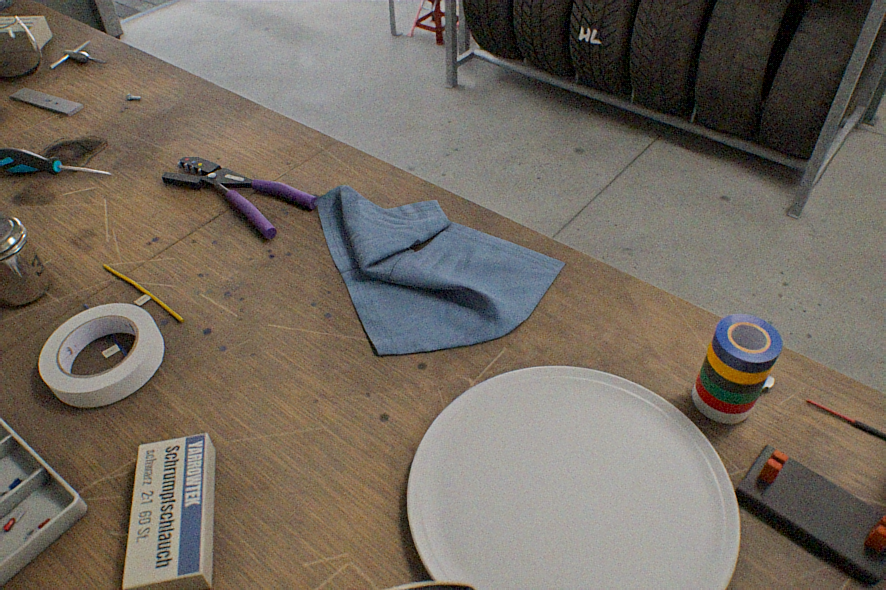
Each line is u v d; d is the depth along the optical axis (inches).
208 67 122.32
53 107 42.33
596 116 107.03
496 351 27.73
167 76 45.23
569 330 28.43
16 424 25.76
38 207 35.41
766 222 87.88
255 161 37.82
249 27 133.85
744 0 81.43
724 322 23.76
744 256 83.43
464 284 29.09
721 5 83.11
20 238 28.72
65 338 27.43
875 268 81.36
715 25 83.64
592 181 95.01
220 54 125.85
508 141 102.62
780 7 80.30
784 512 21.90
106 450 24.86
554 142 102.12
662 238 86.16
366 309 29.43
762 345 23.52
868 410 25.21
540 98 111.36
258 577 21.43
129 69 46.13
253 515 22.93
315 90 115.18
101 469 24.30
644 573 20.71
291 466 24.23
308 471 24.07
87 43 48.18
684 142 101.33
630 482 22.87
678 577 20.64
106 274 31.60
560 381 25.96
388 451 24.57
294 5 140.83
